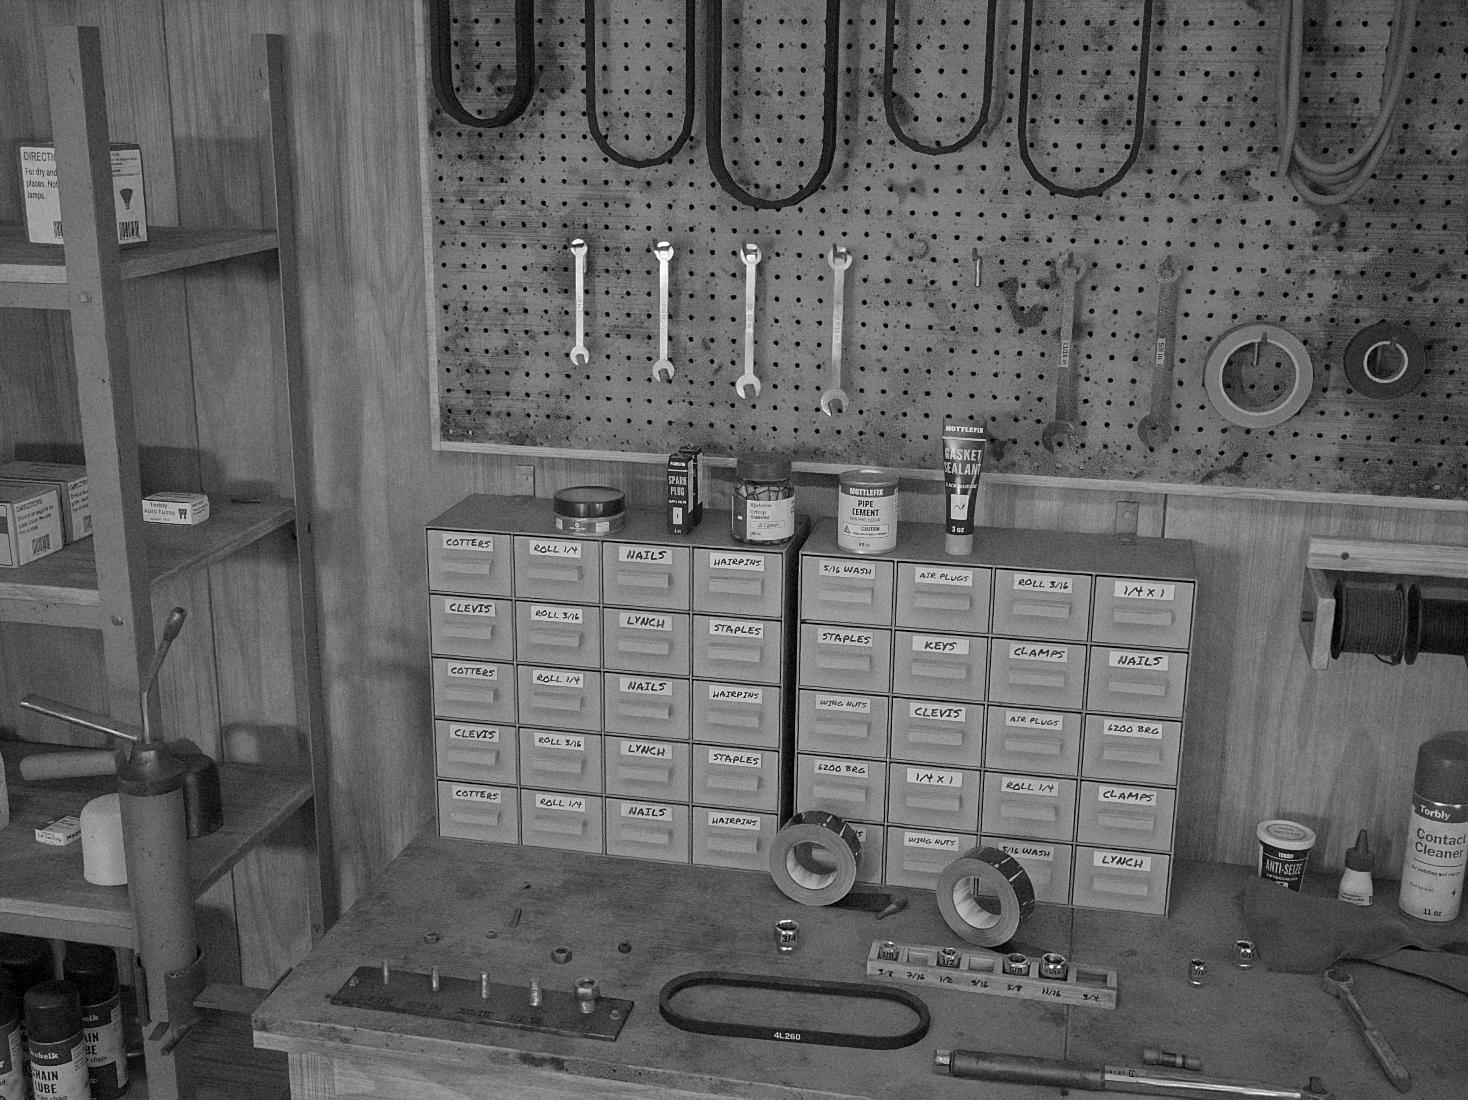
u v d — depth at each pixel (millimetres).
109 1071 2167
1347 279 1800
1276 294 1820
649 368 1996
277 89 2004
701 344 1974
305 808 2288
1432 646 1781
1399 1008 1719
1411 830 1885
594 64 1879
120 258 1755
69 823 2069
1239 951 1783
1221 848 2030
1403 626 1769
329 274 2080
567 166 1952
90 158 1646
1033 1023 1686
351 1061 1693
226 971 2404
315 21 1997
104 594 1775
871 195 1885
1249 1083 1552
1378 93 1744
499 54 1933
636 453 2027
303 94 2025
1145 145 1808
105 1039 2153
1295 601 1930
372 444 2130
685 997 1727
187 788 2051
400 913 1893
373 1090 1697
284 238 2047
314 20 1997
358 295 2080
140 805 1695
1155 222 1827
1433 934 1867
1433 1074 1606
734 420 1991
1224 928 1876
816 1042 1646
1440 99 1733
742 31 1867
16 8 2075
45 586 1793
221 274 2112
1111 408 1891
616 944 1830
